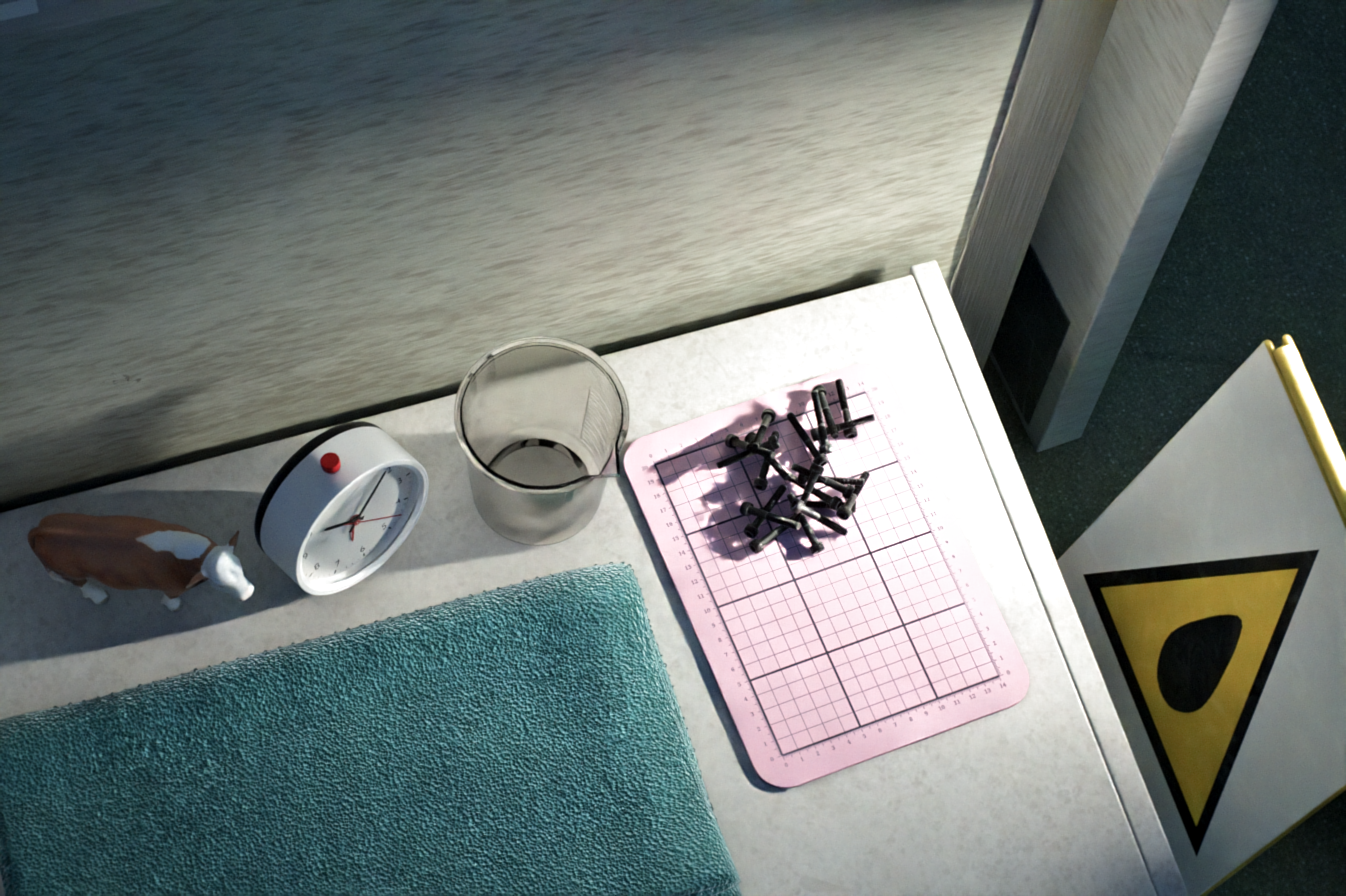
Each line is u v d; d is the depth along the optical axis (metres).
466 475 1.918
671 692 1.864
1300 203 2.628
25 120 1.535
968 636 1.892
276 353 1.854
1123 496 2.116
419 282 1.828
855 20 1.706
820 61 1.736
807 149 1.829
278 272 1.762
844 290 2.029
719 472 1.926
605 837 1.808
